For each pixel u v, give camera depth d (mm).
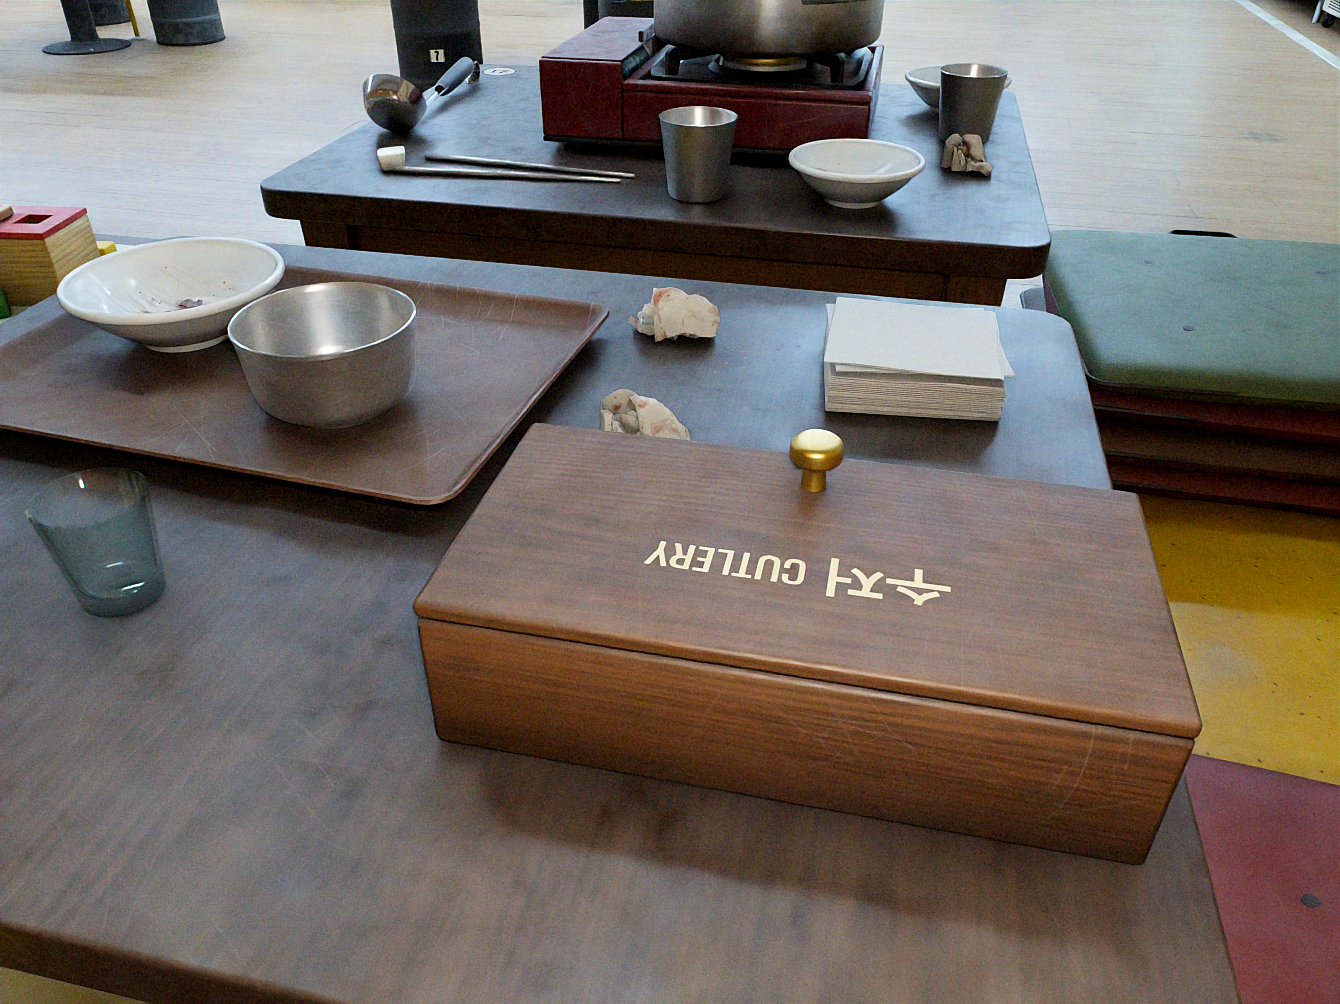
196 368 663
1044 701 324
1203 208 2879
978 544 392
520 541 394
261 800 379
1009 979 321
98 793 381
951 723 337
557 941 332
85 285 686
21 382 646
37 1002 656
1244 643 938
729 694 353
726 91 1020
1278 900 674
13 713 415
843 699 342
